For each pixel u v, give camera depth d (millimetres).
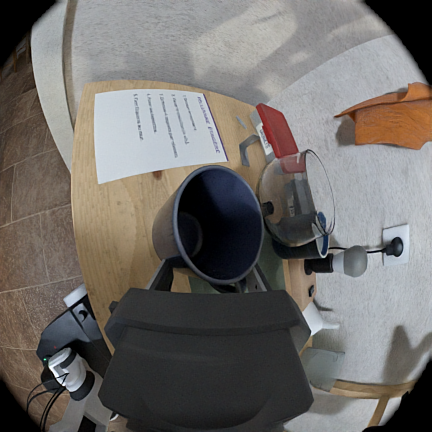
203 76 282
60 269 647
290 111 359
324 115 281
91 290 138
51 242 634
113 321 61
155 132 205
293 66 253
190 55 216
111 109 170
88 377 249
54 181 671
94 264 146
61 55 76
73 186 140
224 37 182
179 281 197
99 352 560
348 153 258
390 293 180
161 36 155
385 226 202
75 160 143
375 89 131
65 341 462
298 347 67
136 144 188
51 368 267
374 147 194
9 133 344
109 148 168
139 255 176
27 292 457
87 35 81
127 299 72
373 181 217
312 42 162
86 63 134
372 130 143
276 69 271
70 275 681
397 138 105
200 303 75
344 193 290
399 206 163
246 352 51
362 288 258
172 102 226
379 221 216
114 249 161
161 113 213
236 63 254
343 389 209
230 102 306
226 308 72
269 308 70
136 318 62
